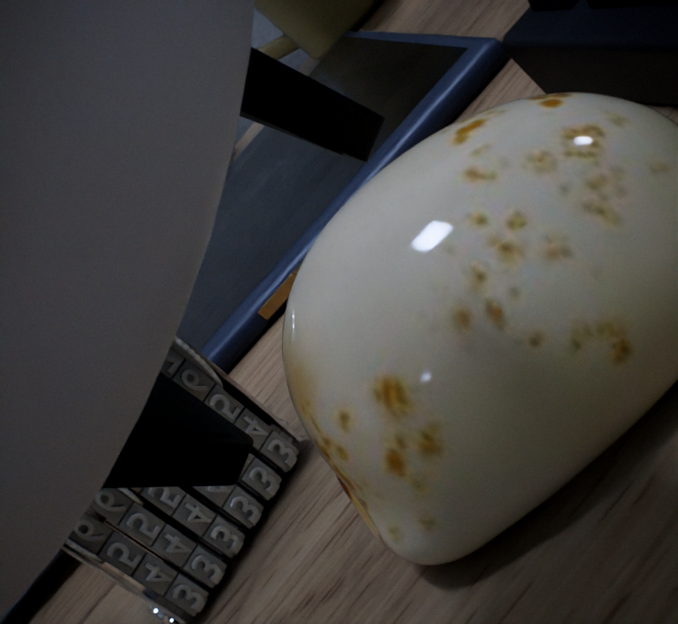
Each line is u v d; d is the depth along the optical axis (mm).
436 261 107
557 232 104
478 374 106
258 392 242
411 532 117
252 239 326
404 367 108
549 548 115
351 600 142
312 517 171
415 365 108
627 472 113
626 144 108
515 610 112
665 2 154
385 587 137
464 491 111
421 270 108
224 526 179
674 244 105
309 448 192
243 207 381
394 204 114
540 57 194
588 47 170
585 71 181
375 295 110
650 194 106
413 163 117
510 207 106
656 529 103
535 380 105
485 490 111
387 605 134
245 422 181
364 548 149
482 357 106
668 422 113
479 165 110
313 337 116
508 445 108
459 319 106
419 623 125
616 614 100
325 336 115
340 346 113
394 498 116
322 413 117
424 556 119
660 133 111
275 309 269
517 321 104
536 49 191
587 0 177
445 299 106
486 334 105
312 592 153
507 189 107
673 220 106
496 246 105
